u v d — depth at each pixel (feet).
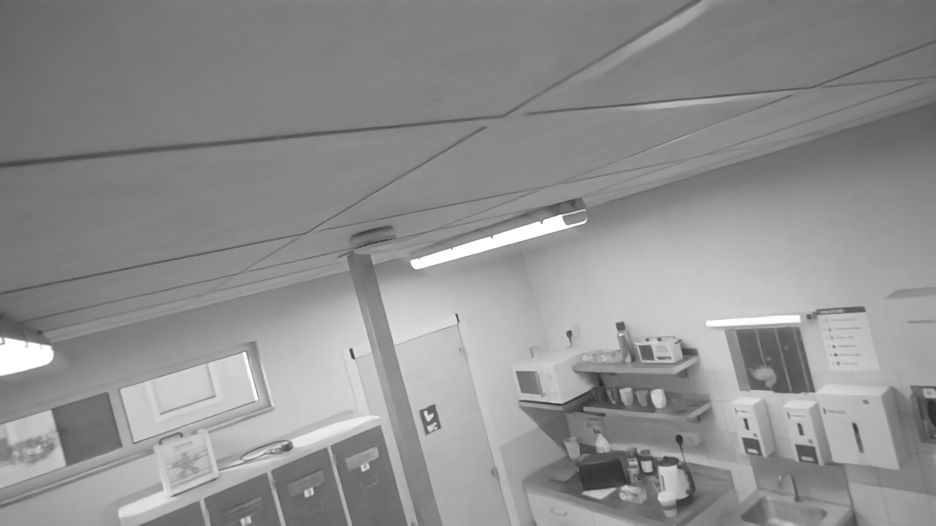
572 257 12.713
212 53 0.836
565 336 13.473
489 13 0.954
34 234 1.630
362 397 11.342
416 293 12.341
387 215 3.547
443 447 12.180
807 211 8.489
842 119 5.644
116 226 1.815
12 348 3.259
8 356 3.101
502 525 12.703
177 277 3.925
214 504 8.238
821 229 8.384
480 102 1.497
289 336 10.754
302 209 2.460
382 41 0.954
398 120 1.462
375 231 4.166
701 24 1.320
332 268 8.613
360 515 9.372
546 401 12.475
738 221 9.400
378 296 6.139
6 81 0.756
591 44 1.258
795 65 2.134
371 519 9.463
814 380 8.950
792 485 9.584
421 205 3.493
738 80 2.137
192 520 8.058
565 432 14.043
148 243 2.284
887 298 7.454
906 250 7.572
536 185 4.145
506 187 3.746
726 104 2.654
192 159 1.322
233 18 0.755
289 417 10.549
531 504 12.998
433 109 1.446
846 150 7.894
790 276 8.903
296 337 10.822
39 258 1.996
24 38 0.671
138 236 2.081
